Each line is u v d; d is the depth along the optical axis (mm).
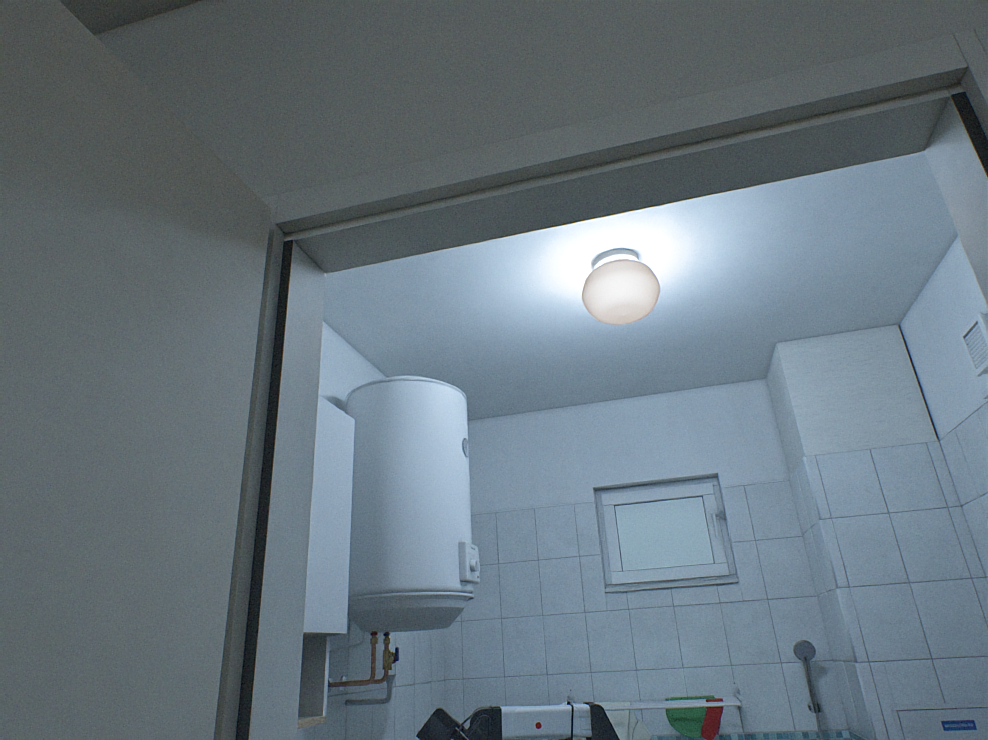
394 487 2085
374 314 2411
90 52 656
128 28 1283
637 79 894
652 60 900
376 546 2019
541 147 888
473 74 981
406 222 956
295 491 880
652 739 2747
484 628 3100
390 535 2025
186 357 715
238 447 774
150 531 628
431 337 2607
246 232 862
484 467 3418
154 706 599
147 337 666
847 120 814
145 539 621
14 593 495
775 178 909
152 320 676
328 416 1847
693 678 2793
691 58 883
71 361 576
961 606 2288
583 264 2175
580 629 2986
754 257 2192
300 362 946
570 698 2885
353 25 1102
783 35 857
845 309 2575
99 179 640
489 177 898
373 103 1015
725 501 3032
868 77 794
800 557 2862
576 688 2898
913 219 2039
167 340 692
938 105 799
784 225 2032
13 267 538
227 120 1094
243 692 733
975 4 798
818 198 1916
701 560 3040
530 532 3216
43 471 533
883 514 2461
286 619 815
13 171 553
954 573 2330
